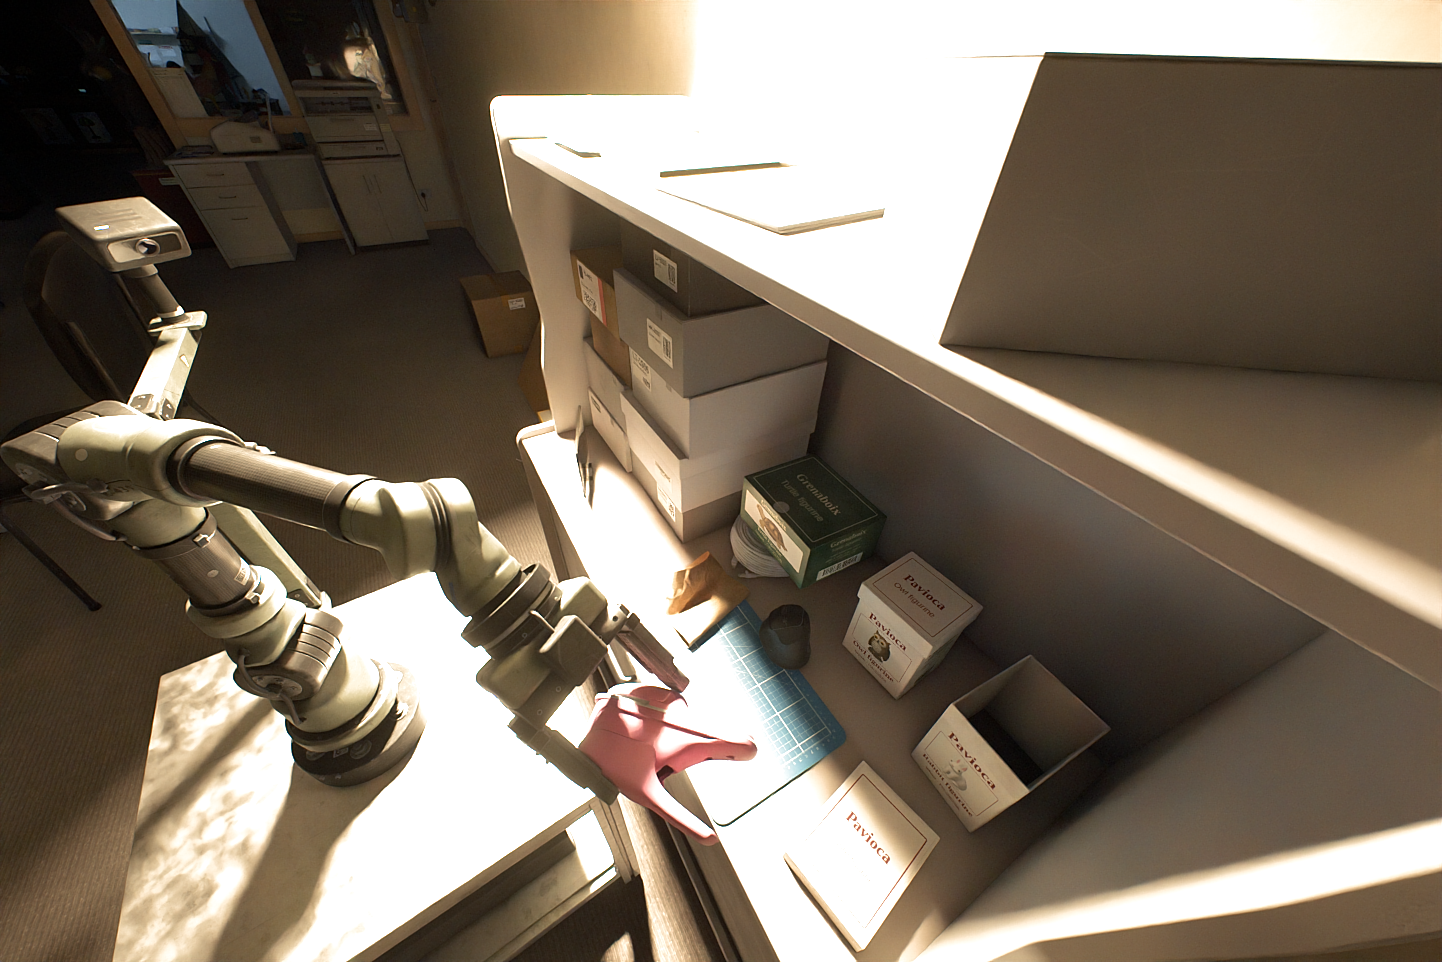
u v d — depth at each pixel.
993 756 0.527
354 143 3.960
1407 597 0.139
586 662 0.318
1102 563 0.584
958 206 0.247
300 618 0.580
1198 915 0.202
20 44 6.974
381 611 0.901
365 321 3.311
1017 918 0.373
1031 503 0.637
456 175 4.446
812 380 0.801
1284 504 0.167
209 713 0.757
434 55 3.426
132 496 0.358
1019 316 0.241
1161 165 0.196
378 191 4.192
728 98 0.935
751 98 0.882
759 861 0.576
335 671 0.637
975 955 0.370
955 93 0.268
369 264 4.183
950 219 0.256
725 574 0.892
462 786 0.690
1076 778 0.651
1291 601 0.158
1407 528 0.160
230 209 3.805
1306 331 0.229
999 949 0.342
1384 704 0.236
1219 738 0.392
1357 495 0.172
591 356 1.069
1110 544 0.569
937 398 0.250
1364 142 0.184
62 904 1.047
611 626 0.357
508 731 0.747
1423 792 0.163
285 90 4.019
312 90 3.682
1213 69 0.176
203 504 0.353
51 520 1.878
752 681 0.739
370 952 0.578
